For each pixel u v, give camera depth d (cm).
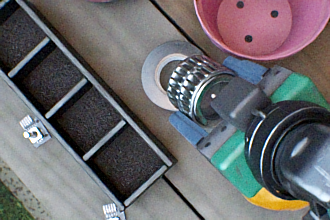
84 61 50.2
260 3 49.8
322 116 29.2
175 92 38.5
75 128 49.0
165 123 50.6
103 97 48.9
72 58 46.7
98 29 51.7
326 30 49.4
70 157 51.4
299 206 46.1
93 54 51.7
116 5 51.7
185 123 37.3
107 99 46.2
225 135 32.1
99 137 48.7
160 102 48.8
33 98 48.7
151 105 50.8
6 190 139.5
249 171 31.1
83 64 47.1
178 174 50.2
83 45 51.8
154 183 50.4
